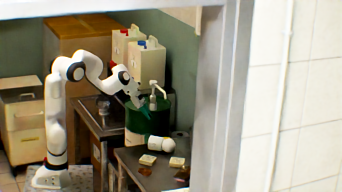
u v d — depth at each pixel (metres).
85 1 1.090
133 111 3.250
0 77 4.607
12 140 4.217
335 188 1.666
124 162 2.950
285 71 1.367
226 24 1.261
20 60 4.639
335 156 1.607
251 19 1.285
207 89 1.368
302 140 1.513
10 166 4.558
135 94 3.137
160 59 3.606
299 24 1.363
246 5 1.265
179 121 3.690
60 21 4.430
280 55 1.369
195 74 3.396
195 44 3.349
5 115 4.133
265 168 1.485
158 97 3.476
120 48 3.865
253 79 1.356
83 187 2.895
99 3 1.105
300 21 1.361
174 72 3.674
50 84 2.677
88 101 4.045
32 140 4.296
